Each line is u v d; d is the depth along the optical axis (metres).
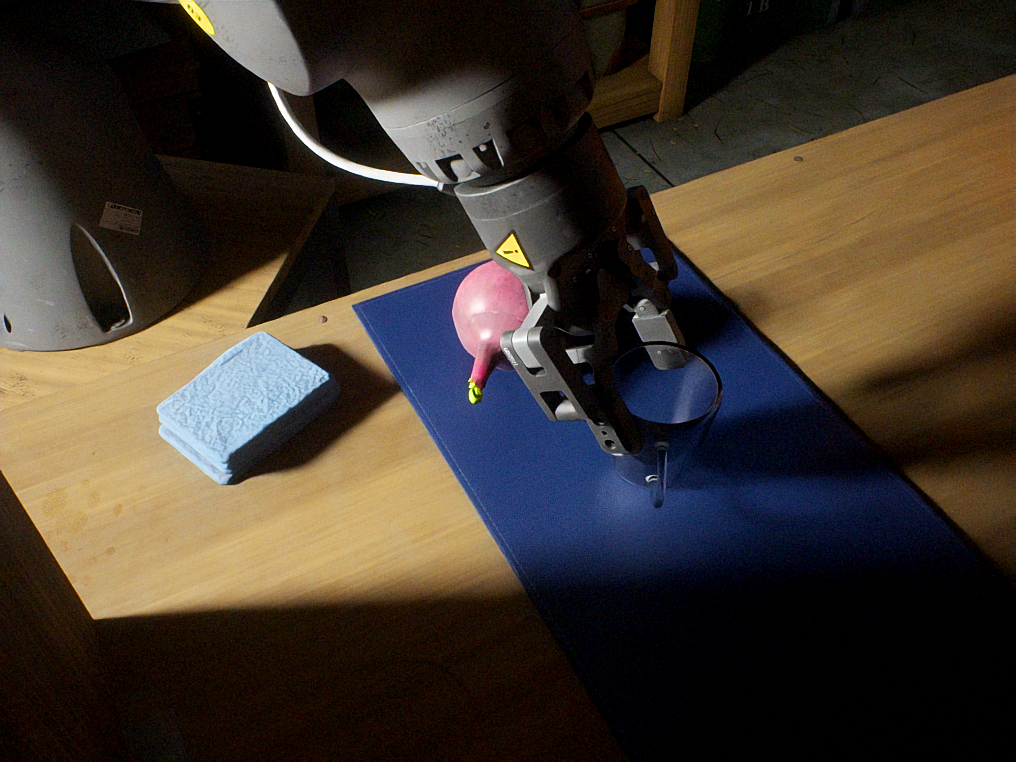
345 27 0.373
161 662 0.498
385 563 0.538
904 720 0.475
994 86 0.885
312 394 0.594
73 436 0.600
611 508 0.560
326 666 0.496
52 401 0.620
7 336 0.847
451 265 0.712
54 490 0.572
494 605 0.521
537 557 0.538
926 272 0.708
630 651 0.499
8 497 0.411
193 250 0.911
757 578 0.529
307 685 0.489
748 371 0.635
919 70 2.466
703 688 0.486
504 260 0.472
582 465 0.582
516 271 0.472
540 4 0.398
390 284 0.697
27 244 0.800
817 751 0.464
